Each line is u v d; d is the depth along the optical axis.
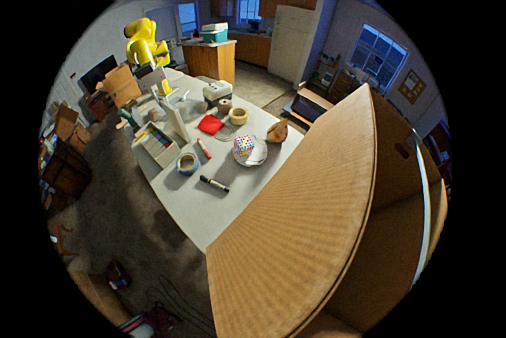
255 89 2.216
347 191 0.094
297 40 1.603
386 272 0.177
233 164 0.570
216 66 1.650
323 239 0.078
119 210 1.034
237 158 0.559
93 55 0.874
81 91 1.123
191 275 0.839
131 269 0.740
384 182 0.371
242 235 0.189
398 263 0.153
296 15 1.198
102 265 0.628
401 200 0.314
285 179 0.253
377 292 0.144
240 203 0.488
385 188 0.377
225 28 1.182
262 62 2.612
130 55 0.279
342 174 0.118
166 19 1.636
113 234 0.877
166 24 1.762
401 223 0.253
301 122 1.832
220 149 0.605
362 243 0.422
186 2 1.507
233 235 0.213
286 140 0.653
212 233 0.426
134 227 0.979
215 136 0.643
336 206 0.093
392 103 1.352
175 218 0.440
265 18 1.970
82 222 0.802
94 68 1.051
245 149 0.523
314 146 0.262
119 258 0.758
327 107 1.406
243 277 0.101
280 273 0.079
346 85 1.724
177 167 0.508
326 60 1.864
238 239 0.186
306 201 0.138
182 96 0.832
